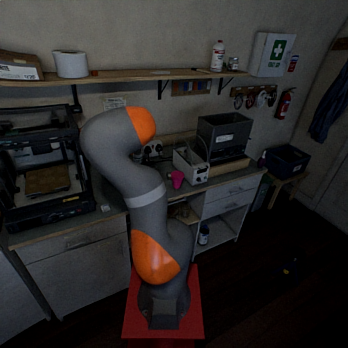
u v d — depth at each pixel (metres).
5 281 1.100
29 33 1.045
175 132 1.761
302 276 1.880
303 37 1.846
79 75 1.071
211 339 1.455
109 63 1.262
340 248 2.158
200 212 1.553
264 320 1.574
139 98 1.465
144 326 0.866
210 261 1.941
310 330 1.559
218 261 1.947
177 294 0.819
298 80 2.117
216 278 1.817
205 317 1.566
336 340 1.549
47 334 1.433
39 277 1.130
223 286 1.765
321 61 2.122
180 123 1.736
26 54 1.055
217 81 1.685
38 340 1.415
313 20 1.802
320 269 1.949
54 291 1.246
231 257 1.991
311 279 1.863
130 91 1.412
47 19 1.047
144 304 0.882
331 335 1.563
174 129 1.740
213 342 1.443
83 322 1.483
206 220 2.191
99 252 1.245
